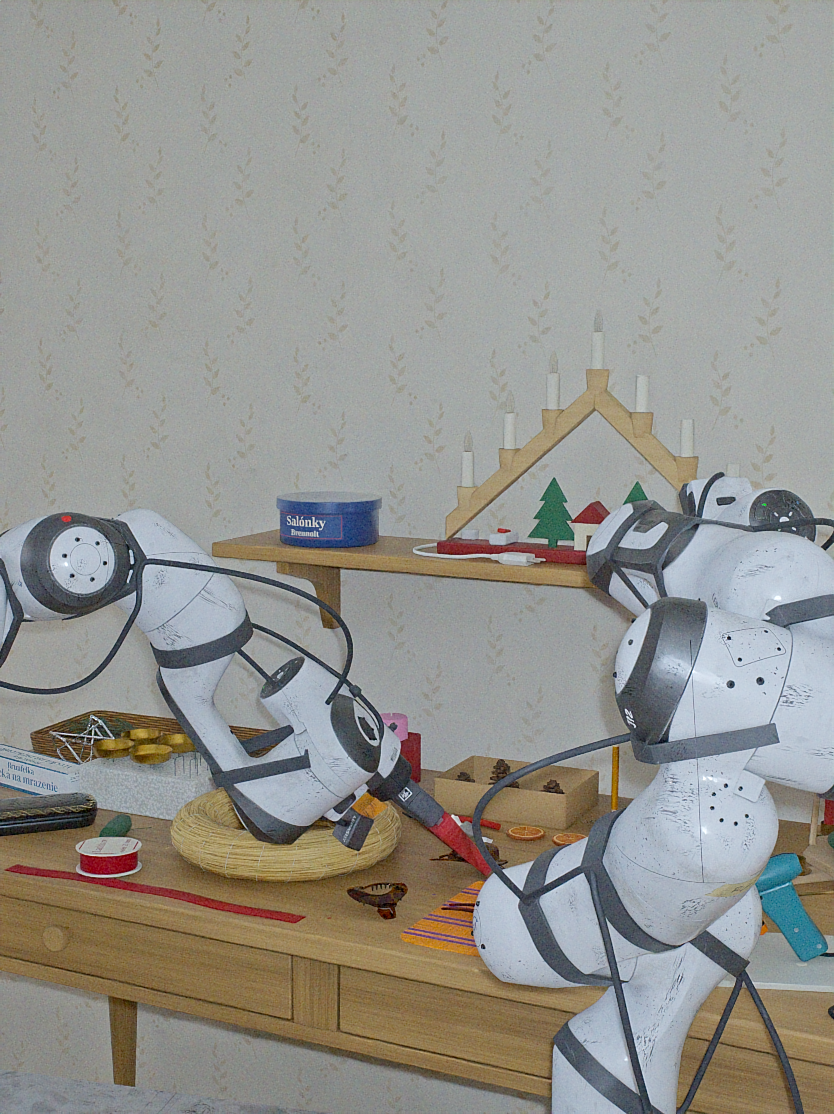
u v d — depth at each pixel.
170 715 2.845
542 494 2.484
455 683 2.590
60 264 2.832
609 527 1.598
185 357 2.741
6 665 2.997
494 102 2.441
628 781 2.479
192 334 2.729
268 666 2.743
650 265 2.366
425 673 2.612
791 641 1.208
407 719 2.514
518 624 2.529
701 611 1.210
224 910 1.985
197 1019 2.900
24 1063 3.097
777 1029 1.671
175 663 1.821
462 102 2.464
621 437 2.417
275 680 1.962
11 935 2.185
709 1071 1.763
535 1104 2.618
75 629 2.915
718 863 1.203
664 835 1.218
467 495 2.397
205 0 2.640
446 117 2.479
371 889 2.065
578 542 2.328
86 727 2.680
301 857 2.063
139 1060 2.971
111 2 2.720
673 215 2.342
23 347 2.890
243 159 2.645
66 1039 3.043
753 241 2.295
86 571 1.677
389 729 2.035
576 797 2.339
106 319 2.803
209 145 2.670
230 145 2.652
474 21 2.440
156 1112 1.817
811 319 2.273
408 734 2.543
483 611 2.552
